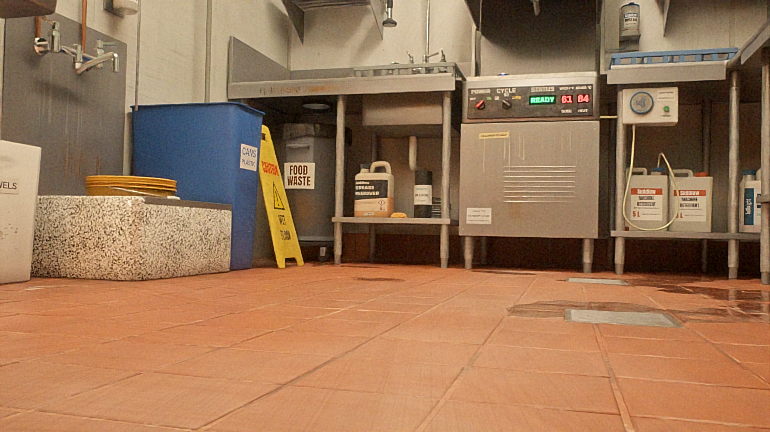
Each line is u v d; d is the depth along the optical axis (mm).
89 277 1866
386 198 3185
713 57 2749
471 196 2931
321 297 1500
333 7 3852
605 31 3465
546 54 3468
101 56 2116
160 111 2472
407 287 1845
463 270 2804
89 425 492
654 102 2734
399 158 3751
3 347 800
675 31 3372
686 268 3325
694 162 3329
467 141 2943
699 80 2661
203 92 3055
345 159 3427
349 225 3821
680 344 942
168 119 2463
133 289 1604
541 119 2857
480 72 3561
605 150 3448
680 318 1257
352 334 962
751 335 1044
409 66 3103
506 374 707
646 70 2716
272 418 523
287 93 3153
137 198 1848
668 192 2921
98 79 2363
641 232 2743
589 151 2799
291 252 2783
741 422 540
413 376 689
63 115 2202
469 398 601
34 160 1728
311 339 910
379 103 3170
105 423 498
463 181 2942
